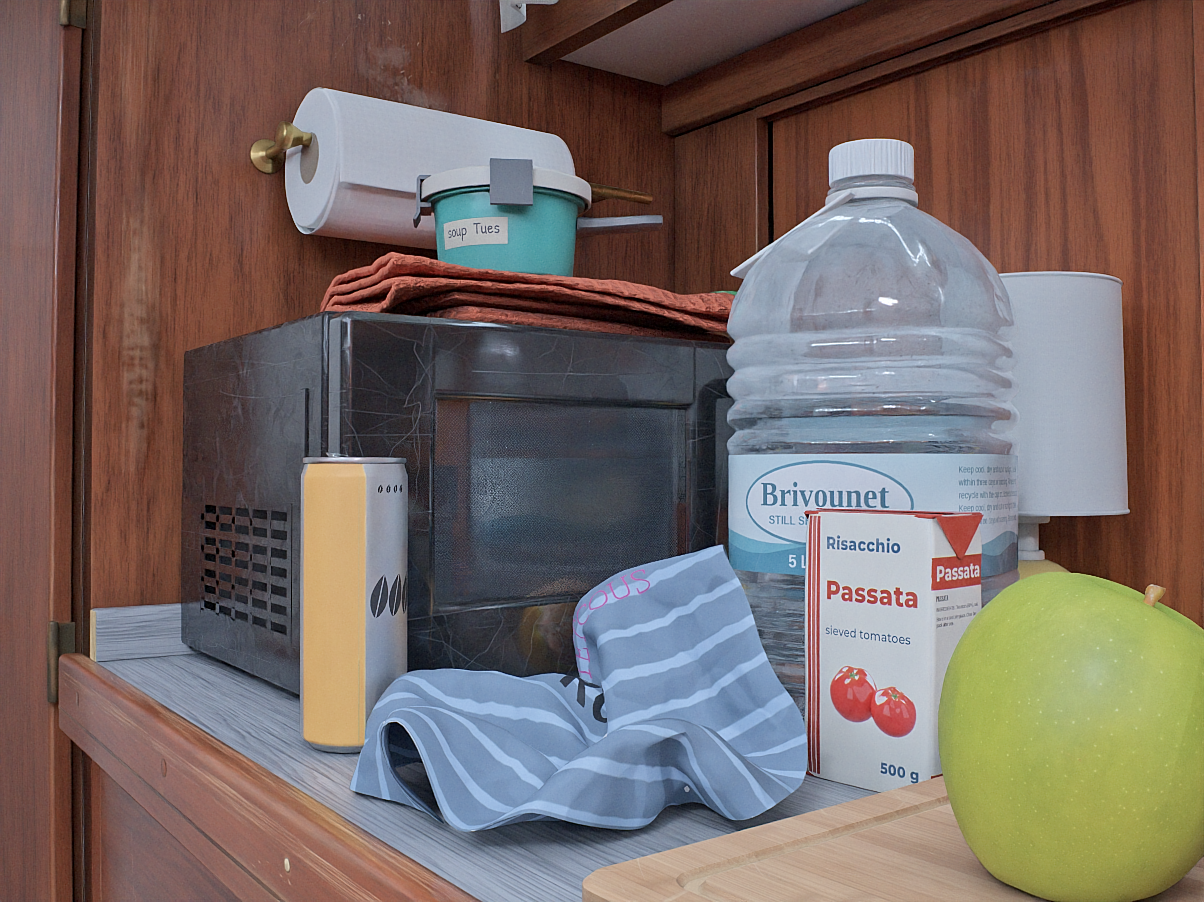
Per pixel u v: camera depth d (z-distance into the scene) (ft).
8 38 3.257
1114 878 1.022
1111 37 2.809
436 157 3.062
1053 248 2.939
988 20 2.997
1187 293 2.651
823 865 1.206
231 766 1.803
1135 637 1.016
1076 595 1.069
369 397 2.170
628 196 3.664
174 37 3.062
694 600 1.868
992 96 3.093
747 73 3.696
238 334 3.157
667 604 1.892
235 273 3.154
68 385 3.013
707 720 1.806
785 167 3.733
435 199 2.761
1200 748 0.992
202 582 2.828
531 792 1.542
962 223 3.170
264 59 3.211
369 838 1.453
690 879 1.185
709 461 2.673
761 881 1.160
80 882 2.983
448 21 3.564
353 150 2.919
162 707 2.240
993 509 2.033
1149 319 2.727
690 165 4.023
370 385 2.171
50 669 2.945
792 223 3.704
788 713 1.726
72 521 3.025
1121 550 2.777
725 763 1.507
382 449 2.184
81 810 2.980
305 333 2.297
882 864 1.207
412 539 2.218
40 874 3.000
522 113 3.722
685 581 1.875
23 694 3.083
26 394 3.097
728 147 3.863
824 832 1.320
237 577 2.727
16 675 3.118
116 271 2.966
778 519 2.079
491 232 2.681
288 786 1.691
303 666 1.983
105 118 2.953
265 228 3.207
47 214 3.028
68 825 2.989
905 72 3.315
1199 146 2.579
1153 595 1.136
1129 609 1.040
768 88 3.617
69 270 3.018
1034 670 1.043
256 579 2.510
